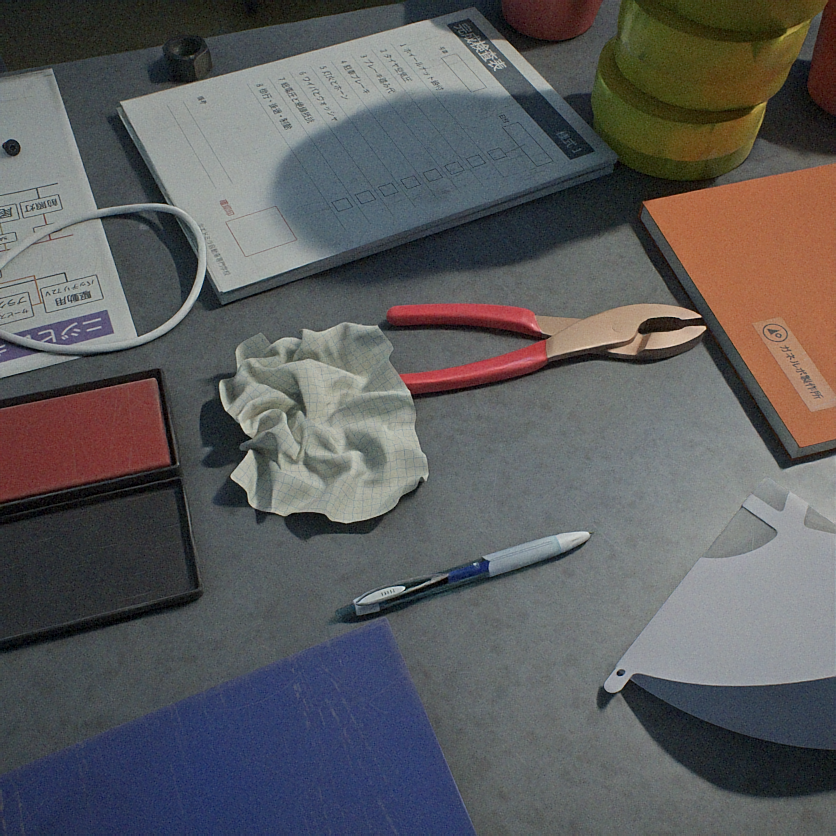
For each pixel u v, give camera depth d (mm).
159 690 443
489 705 443
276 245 601
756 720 442
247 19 2059
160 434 512
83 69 727
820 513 509
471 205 627
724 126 614
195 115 676
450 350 571
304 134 667
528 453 528
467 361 566
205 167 643
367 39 736
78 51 1973
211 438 528
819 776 428
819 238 615
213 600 471
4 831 381
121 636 459
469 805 417
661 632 455
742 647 426
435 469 520
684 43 567
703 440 536
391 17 779
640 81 624
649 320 577
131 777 390
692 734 438
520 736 435
